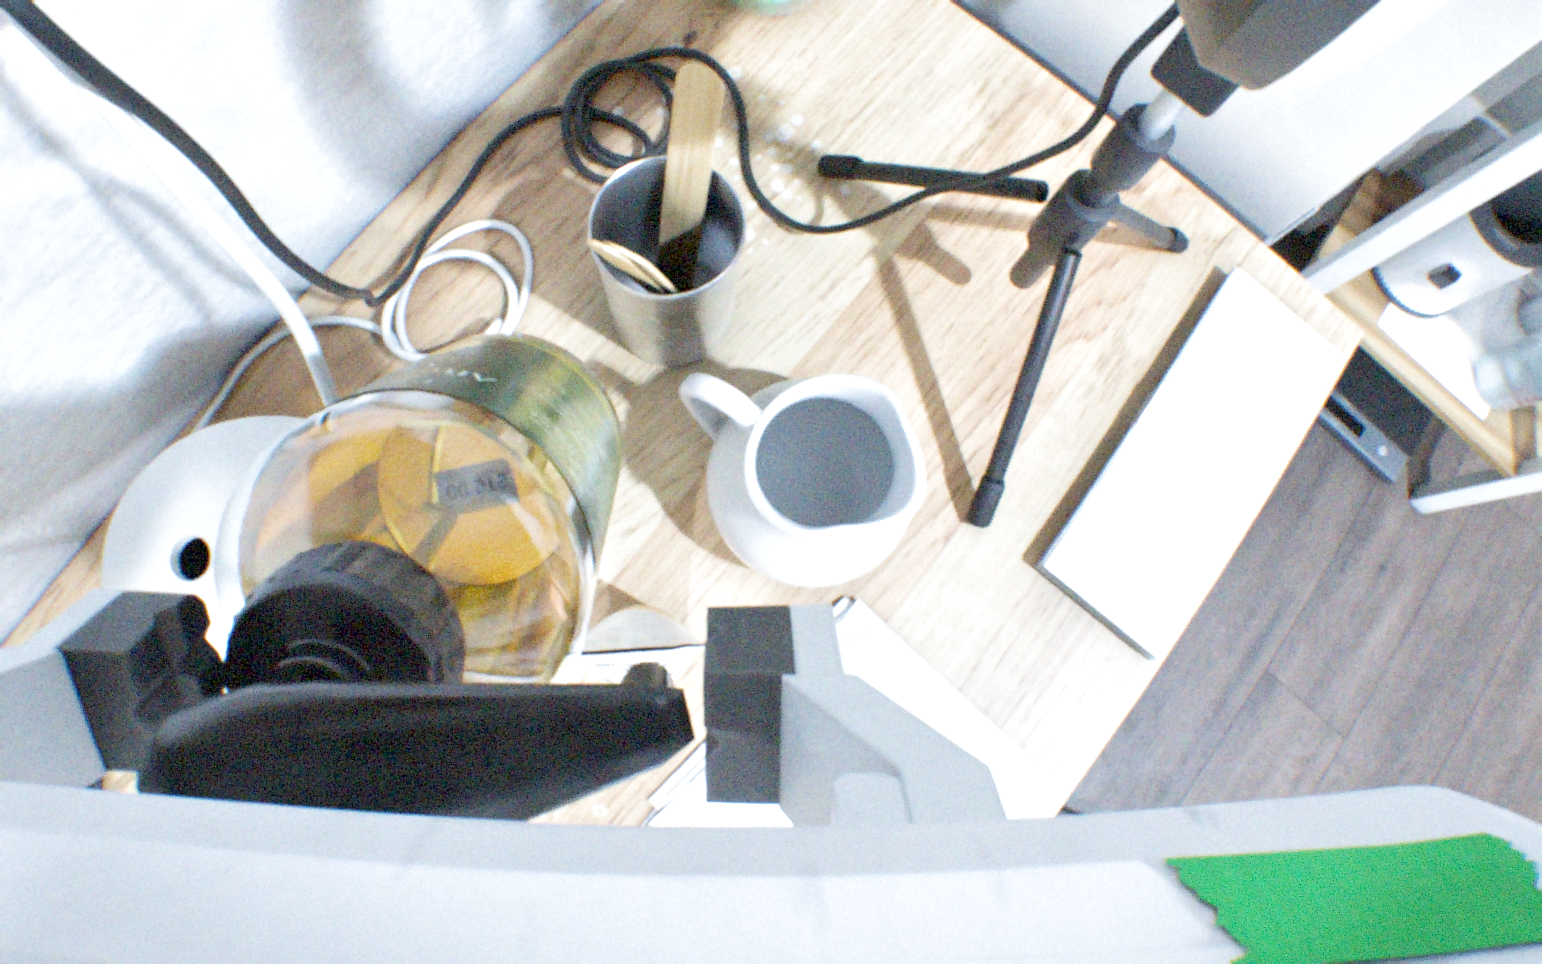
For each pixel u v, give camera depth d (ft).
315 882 0.171
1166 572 1.362
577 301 1.438
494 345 0.681
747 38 1.546
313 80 1.117
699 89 1.011
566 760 0.284
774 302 1.453
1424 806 0.187
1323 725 4.147
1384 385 4.405
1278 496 4.357
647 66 1.502
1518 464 3.706
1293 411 1.425
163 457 0.985
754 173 1.495
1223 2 0.366
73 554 1.324
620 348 1.426
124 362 1.161
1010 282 1.482
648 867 0.180
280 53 1.035
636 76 1.520
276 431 1.036
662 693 0.290
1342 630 4.243
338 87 1.167
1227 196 1.632
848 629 1.346
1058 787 1.312
